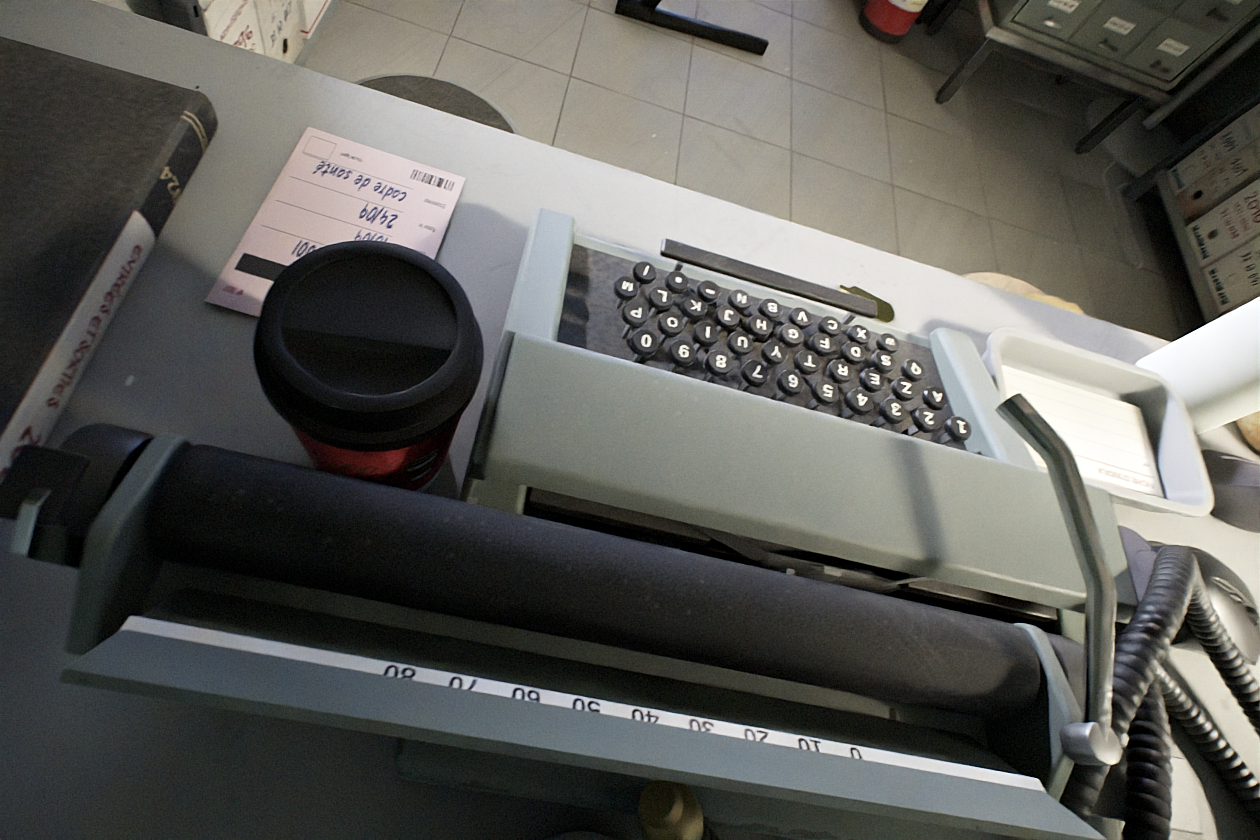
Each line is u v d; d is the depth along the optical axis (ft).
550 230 1.293
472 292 1.356
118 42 1.397
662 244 1.348
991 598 1.014
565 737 0.609
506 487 0.891
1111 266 6.281
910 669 0.797
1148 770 0.919
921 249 5.664
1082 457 1.551
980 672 0.813
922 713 0.887
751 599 0.773
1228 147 5.946
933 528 0.947
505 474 0.829
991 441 1.259
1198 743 1.304
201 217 1.271
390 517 0.708
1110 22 5.792
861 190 5.799
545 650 0.798
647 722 0.680
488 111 3.110
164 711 0.925
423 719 0.578
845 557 0.909
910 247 5.638
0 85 1.170
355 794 0.941
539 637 0.802
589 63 5.593
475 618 0.743
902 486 0.968
